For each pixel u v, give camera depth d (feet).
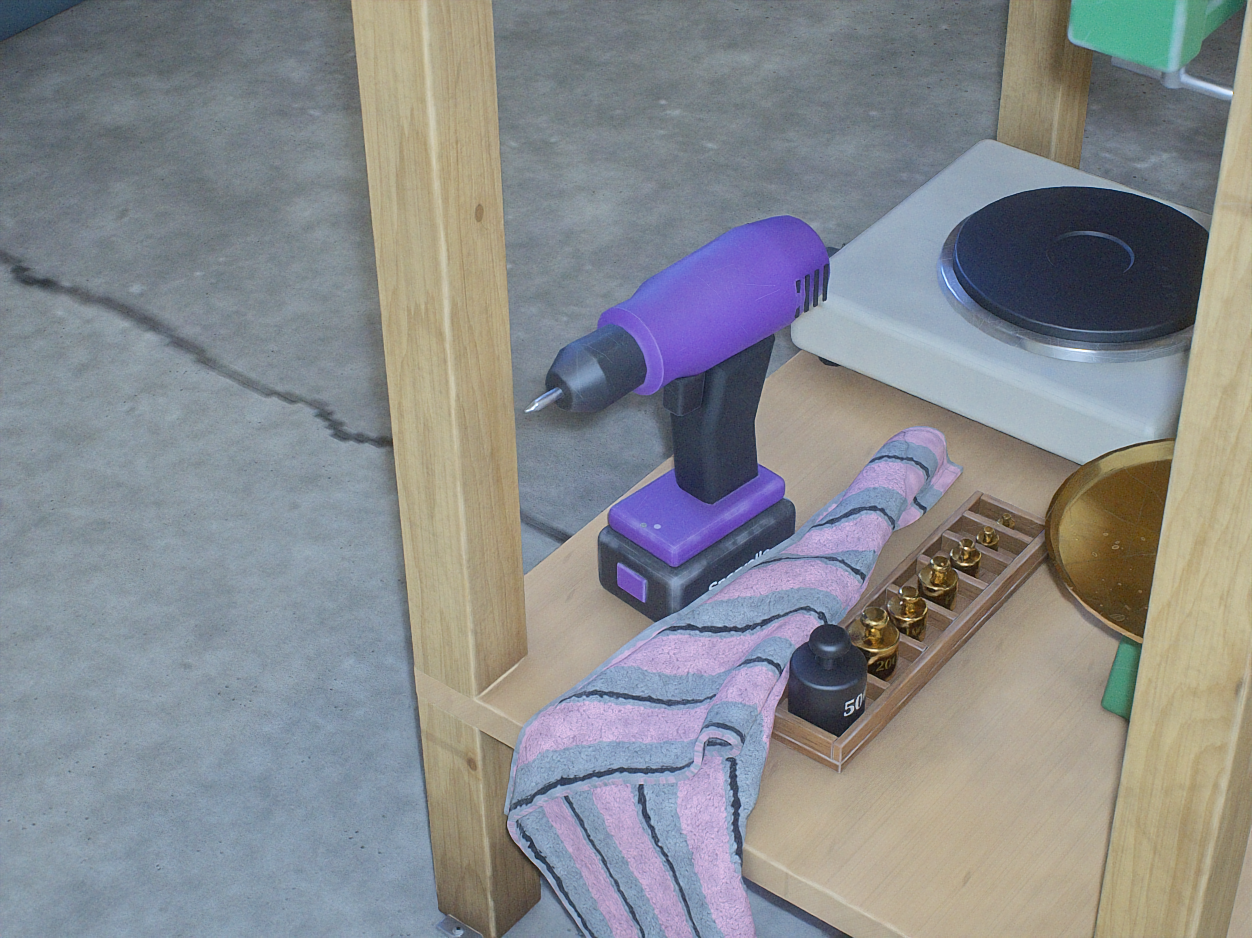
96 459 6.296
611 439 6.331
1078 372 4.935
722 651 4.468
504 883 4.859
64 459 6.297
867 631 4.428
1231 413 3.005
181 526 6.064
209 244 7.145
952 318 5.102
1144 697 3.360
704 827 4.189
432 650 4.493
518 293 6.904
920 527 4.875
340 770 5.352
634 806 4.264
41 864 5.135
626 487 6.164
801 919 4.980
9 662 5.658
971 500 4.829
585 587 4.740
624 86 7.896
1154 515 4.245
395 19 3.638
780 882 4.157
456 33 3.670
